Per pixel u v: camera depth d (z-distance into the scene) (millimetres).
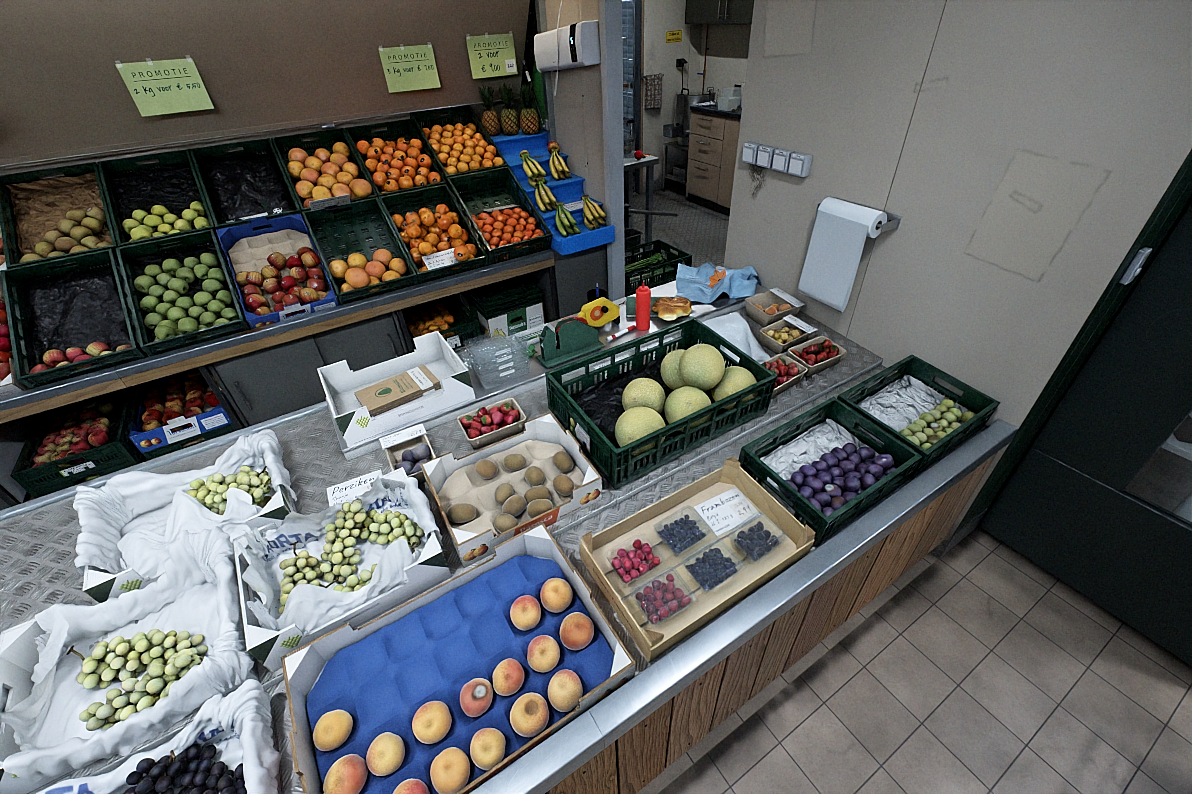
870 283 1824
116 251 2365
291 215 2687
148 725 948
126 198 2622
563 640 1088
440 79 3073
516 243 2864
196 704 977
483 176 3131
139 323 2245
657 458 1446
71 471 2355
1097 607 1809
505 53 3078
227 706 922
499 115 3563
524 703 977
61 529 1325
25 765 851
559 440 1533
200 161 2804
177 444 2551
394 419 1520
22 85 2172
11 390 2045
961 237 1522
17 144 2334
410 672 1082
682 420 1412
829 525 1268
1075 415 1644
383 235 2871
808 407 1722
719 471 1433
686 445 1494
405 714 1007
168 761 910
